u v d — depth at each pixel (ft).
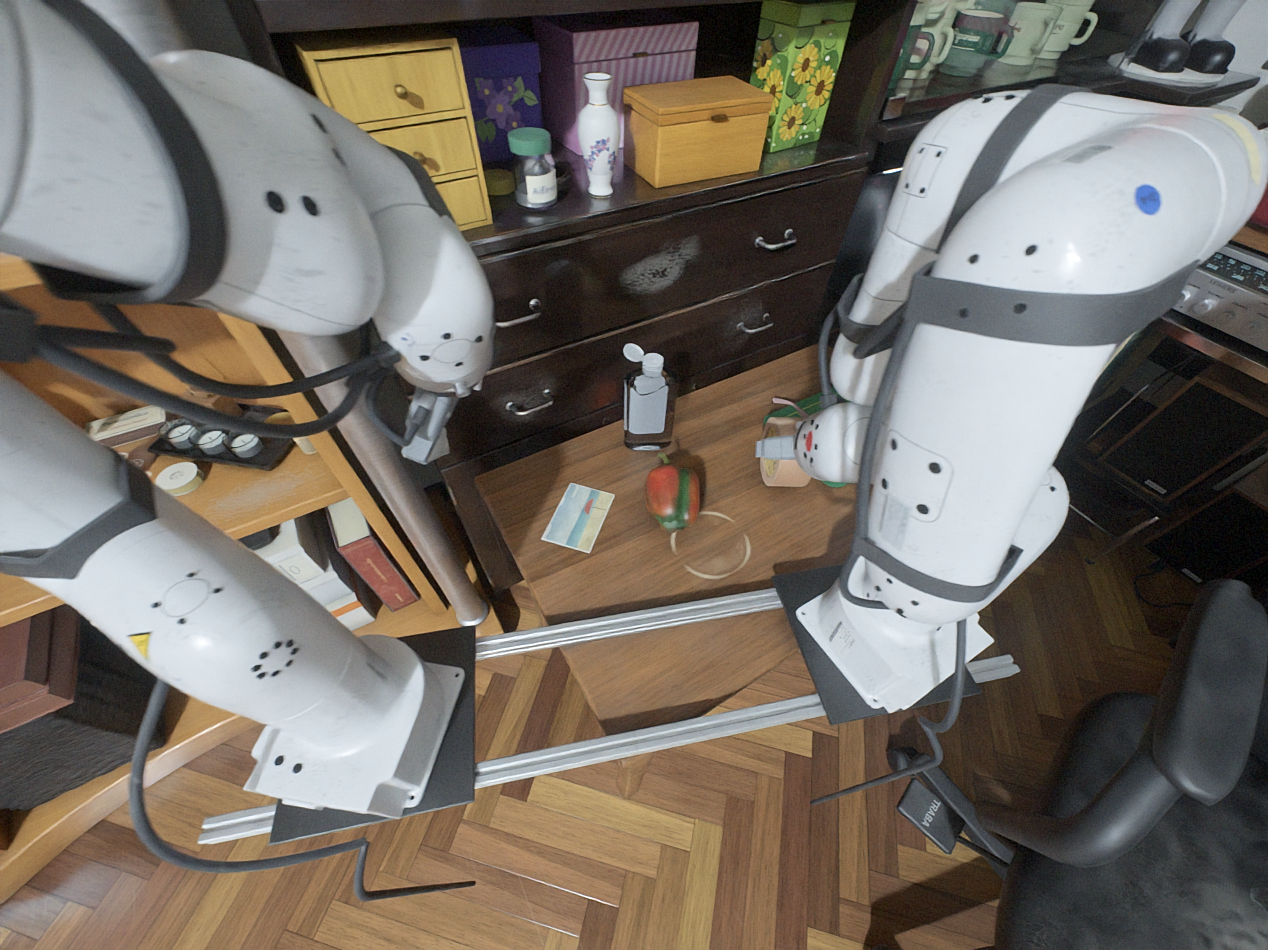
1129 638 3.940
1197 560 4.154
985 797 3.225
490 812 3.085
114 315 0.667
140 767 1.018
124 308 2.365
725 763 3.297
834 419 1.423
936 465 0.822
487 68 2.040
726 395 2.794
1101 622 4.018
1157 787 1.365
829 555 2.165
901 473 0.897
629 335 2.589
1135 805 1.372
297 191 0.666
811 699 1.721
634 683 1.801
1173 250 0.601
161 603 0.866
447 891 2.845
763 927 2.794
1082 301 0.596
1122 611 4.085
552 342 2.363
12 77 0.430
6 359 0.499
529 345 2.306
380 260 0.814
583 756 1.589
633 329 2.574
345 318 0.798
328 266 0.719
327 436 2.149
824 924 2.811
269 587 0.953
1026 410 0.694
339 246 0.724
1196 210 0.606
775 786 3.224
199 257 0.581
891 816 3.143
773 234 2.618
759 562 2.131
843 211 2.773
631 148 2.245
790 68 2.237
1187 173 0.599
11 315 0.487
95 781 2.908
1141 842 1.767
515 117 2.216
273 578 0.981
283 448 2.553
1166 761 1.320
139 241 0.552
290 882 2.846
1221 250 3.028
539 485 2.351
